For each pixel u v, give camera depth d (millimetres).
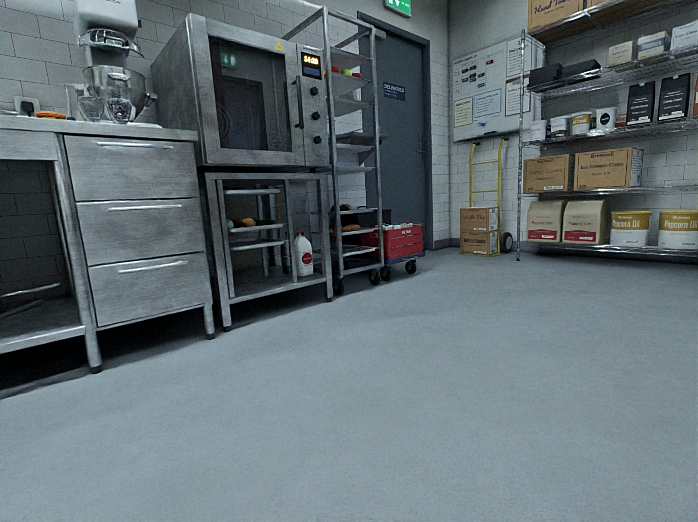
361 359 1306
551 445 815
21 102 1555
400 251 2466
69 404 1106
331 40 2681
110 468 820
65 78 1690
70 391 1188
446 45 3620
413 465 778
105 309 1294
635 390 1014
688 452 772
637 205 2682
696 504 647
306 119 1792
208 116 1476
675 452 774
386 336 1509
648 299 1801
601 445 807
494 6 3244
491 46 3303
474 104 3507
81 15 1334
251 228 1746
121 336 1686
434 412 963
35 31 1608
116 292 1312
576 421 894
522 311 1726
